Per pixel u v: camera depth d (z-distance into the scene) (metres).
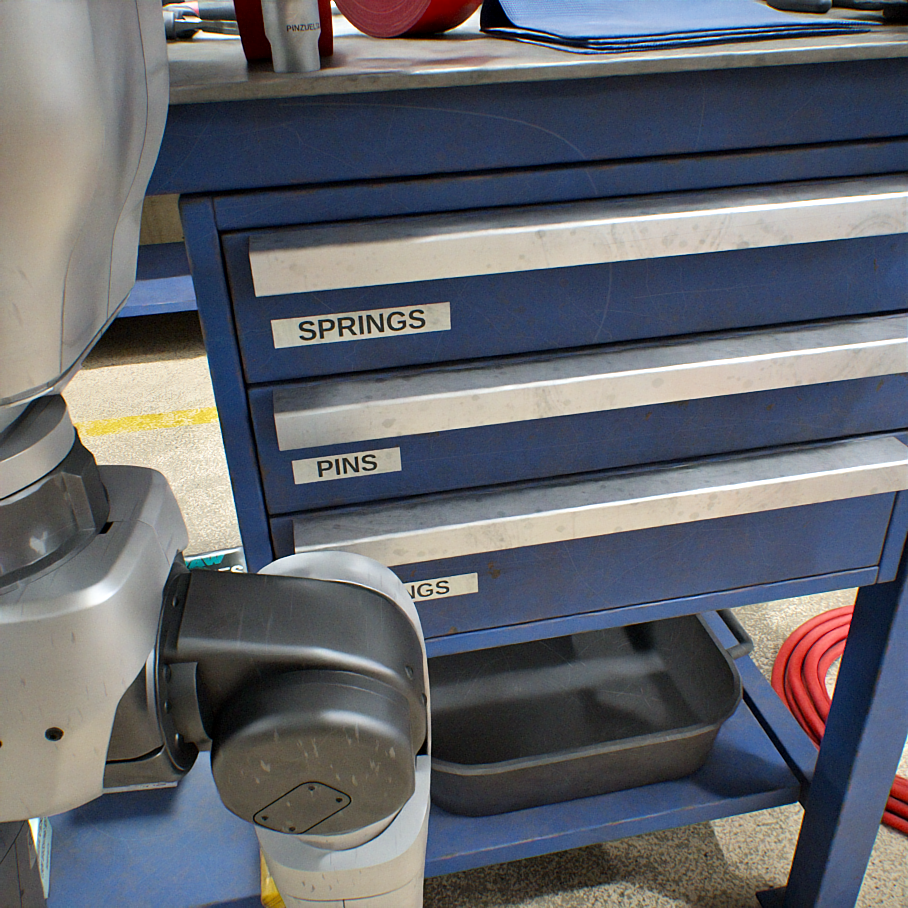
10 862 0.489
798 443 0.623
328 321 0.506
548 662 1.071
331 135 0.462
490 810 0.875
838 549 0.675
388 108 0.461
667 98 0.487
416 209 0.486
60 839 0.881
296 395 0.512
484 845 0.857
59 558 0.305
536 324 0.533
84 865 0.854
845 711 0.807
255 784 0.350
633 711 0.997
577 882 1.025
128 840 0.877
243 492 0.549
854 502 0.655
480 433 0.562
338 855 0.432
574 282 0.525
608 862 1.046
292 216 0.474
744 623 1.409
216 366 0.506
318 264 0.455
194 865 0.850
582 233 0.475
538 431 0.570
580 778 0.871
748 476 0.591
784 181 0.528
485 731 0.979
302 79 0.399
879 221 0.507
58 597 0.290
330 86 0.402
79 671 0.295
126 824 0.894
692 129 0.498
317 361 0.517
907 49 0.447
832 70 0.498
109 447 2.021
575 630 0.661
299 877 0.432
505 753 0.951
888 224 0.510
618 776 0.884
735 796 0.895
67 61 0.205
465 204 0.490
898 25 0.527
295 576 0.387
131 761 0.325
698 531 0.638
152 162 0.288
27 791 0.317
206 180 0.461
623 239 0.482
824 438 0.620
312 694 0.338
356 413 0.501
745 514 0.639
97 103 0.215
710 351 0.545
